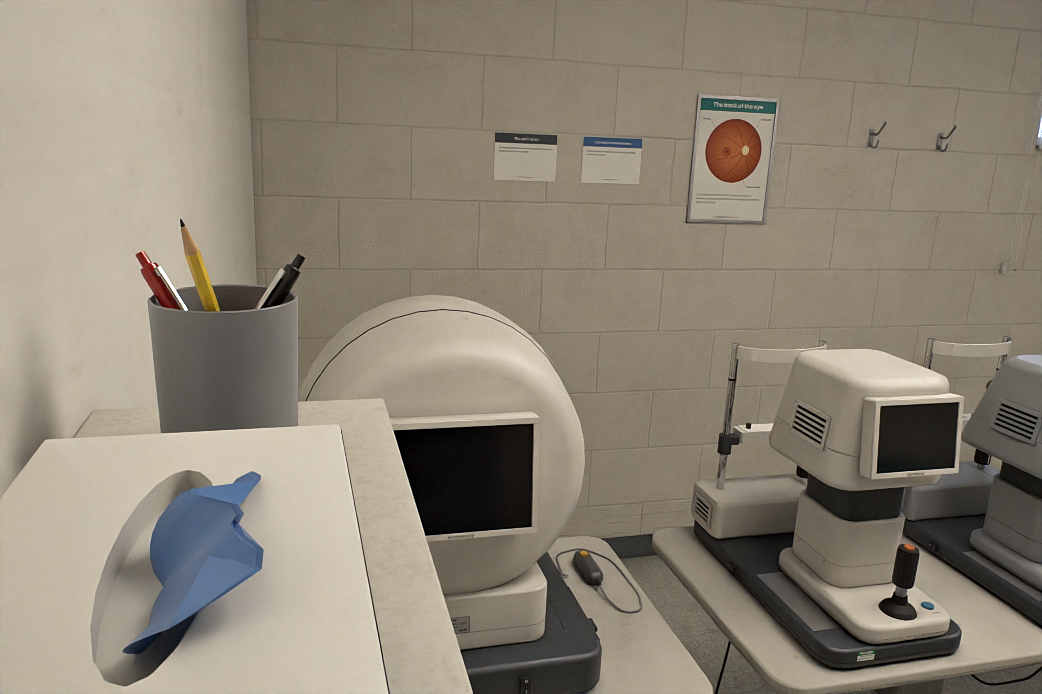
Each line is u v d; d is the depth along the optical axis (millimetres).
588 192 2702
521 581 1224
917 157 2990
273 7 2320
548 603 1331
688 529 1759
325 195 2489
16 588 226
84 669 194
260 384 439
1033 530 1521
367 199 2524
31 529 259
